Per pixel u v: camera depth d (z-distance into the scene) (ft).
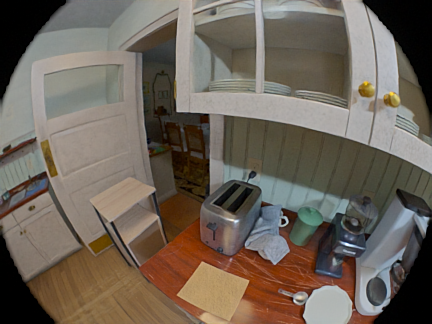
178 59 1.190
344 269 1.206
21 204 1.764
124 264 3.930
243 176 2.580
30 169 2.636
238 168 2.565
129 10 2.527
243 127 2.249
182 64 1.189
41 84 1.584
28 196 2.045
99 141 3.579
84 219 3.511
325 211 1.896
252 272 1.469
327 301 0.895
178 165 11.079
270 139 2.077
